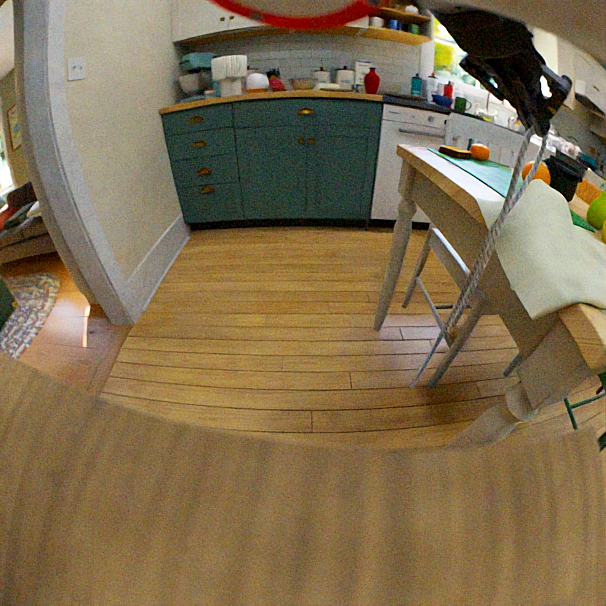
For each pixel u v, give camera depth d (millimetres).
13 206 1645
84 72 530
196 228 1852
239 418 859
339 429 827
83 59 482
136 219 1168
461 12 77
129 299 1127
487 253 274
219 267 1503
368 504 80
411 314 1207
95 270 936
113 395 894
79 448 88
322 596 55
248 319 1200
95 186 832
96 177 827
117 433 97
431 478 84
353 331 1139
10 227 1379
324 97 1199
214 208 1677
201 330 1152
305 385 954
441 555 61
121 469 85
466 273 692
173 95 1291
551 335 223
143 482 83
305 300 1286
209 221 1736
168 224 1515
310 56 1392
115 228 1009
